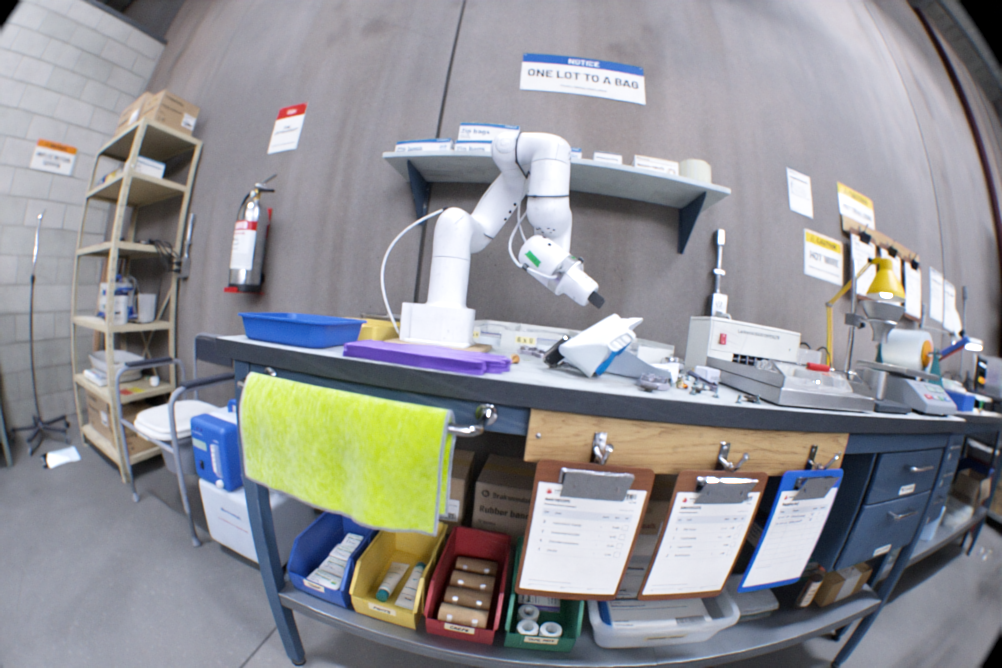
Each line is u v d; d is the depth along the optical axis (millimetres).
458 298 710
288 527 1012
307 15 1230
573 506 449
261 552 586
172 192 1380
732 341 680
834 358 1071
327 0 1208
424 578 636
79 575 454
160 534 904
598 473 440
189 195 1405
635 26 1054
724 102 1044
